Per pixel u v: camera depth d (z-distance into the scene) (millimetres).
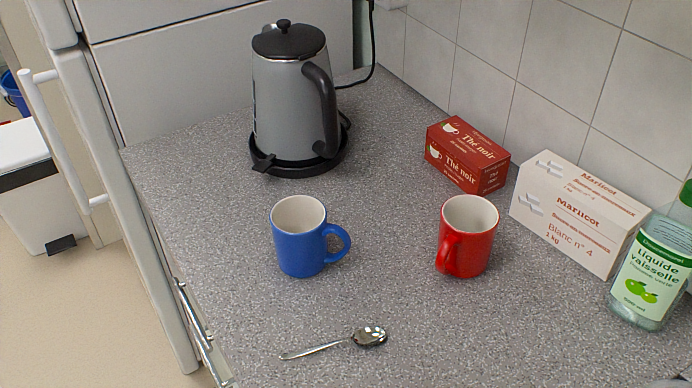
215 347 1247
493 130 1008
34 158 1828
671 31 663
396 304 778
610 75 757
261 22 1121
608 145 803
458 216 823
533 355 715
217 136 1074
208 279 817
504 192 941
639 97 732
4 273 2012
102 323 1845
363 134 1069
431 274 815
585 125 825
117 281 1974
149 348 1772
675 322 747
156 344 1782
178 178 986
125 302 1906
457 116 987
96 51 983
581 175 811
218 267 834
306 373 703
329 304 780
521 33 865
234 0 1064
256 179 979
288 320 762
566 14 781
